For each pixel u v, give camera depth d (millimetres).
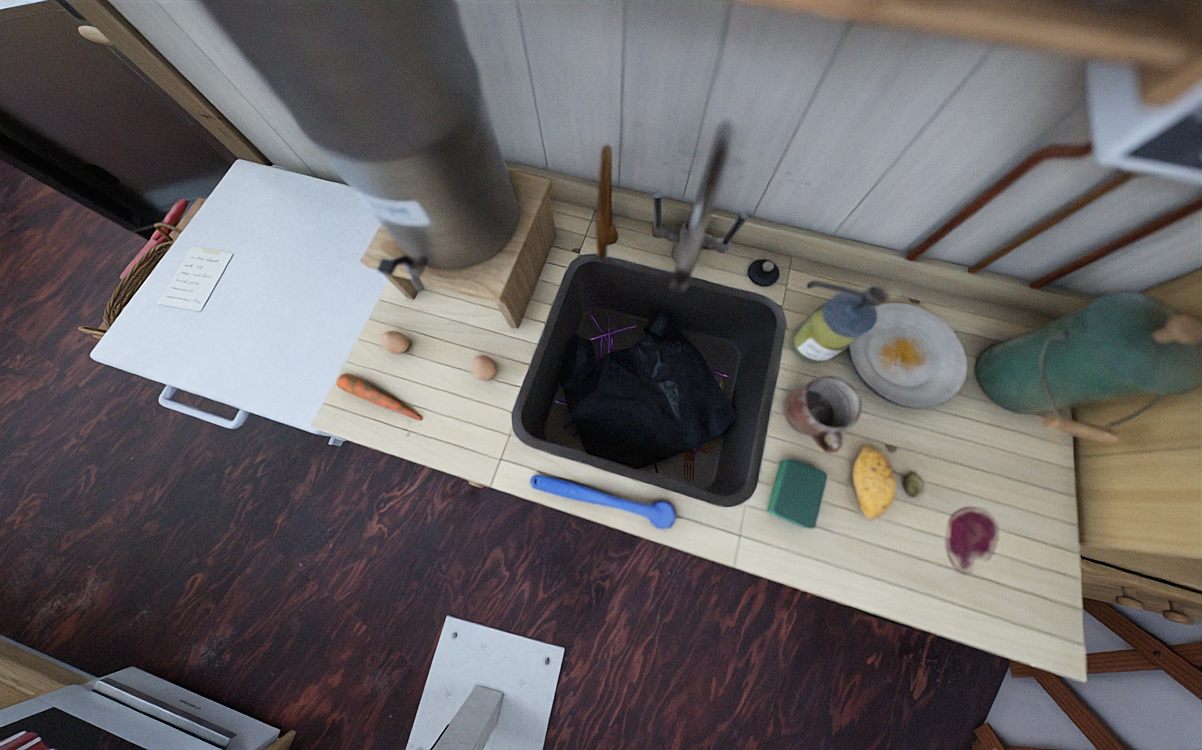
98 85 1361
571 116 633
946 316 708
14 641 1375
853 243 691
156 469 1553
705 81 522
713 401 830
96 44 1200
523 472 639
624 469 635
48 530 1490
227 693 1314
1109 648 1113
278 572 1427
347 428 668
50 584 1431
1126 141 327
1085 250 584
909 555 591
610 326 907
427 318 730
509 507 1479
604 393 811
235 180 908
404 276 616
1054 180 508
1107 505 581
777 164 604
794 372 682
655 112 584
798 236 702
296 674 1327
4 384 1681
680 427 817
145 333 789
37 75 1295
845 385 599
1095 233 556
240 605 1396
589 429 813
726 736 1249
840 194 619
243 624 1377
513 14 516
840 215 656
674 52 501
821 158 574
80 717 1064
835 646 1318
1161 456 539
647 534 606
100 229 1926
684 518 612
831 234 699
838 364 685
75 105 1393
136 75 1292
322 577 1418
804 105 513
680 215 741
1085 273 620
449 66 373
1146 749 943
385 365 702
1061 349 541
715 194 424
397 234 534
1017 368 601
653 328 825
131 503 1514
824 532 601
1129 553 672
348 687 1312
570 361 871
